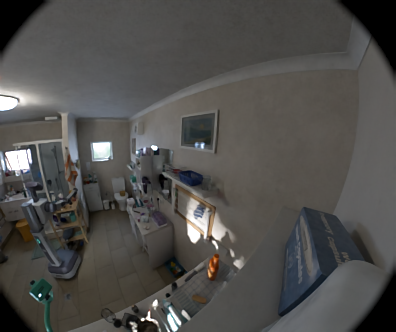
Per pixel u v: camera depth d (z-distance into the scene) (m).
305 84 0.388
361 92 0.203
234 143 0.761
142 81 0.813
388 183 0.094
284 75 0.448
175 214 1.508
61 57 0.329
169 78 0.784
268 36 0.295
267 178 0.623
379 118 0.126
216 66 0.593
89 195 2.525
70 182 1.625
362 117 0.217
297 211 0.505
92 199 2.591
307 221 0.211
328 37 0.179
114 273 1.362
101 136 2.646
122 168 3.222
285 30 0.239
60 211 1.377
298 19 0.175
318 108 0.373
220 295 0.191
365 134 0.202
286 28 0.229
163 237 1.552
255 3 0.176
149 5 0.207
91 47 0.343
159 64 0.590
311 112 0.402
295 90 0.431
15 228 1.257
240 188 0.769
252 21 0.247
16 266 0.714
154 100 1.350
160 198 1.721
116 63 0.523
